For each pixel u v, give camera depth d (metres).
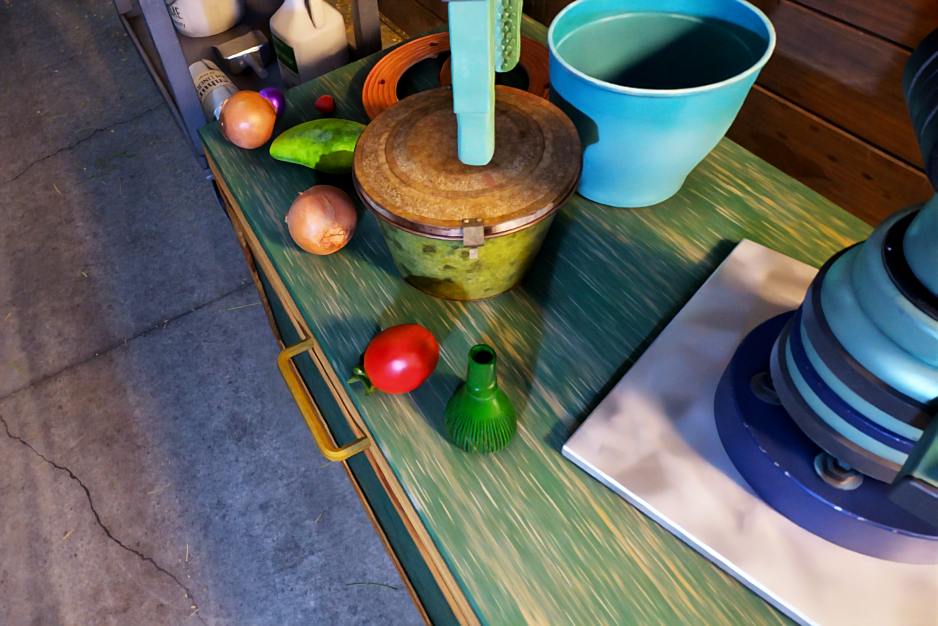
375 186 0.588
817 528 0.442
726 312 0.569
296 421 1.213
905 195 0.845
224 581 1.054
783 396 0.442
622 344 0.585
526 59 0.849
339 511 1.089
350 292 0.686
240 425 1.231
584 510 0.502
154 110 1.994
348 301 0.679
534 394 0.571
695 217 0.659
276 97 0.881
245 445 1.202
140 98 2.055
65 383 1.380
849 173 0.900
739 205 0.658
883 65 0.804
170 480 1.187
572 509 0.505
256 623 1.004
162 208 1.686
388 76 0.886
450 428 0.548
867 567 0.432
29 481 1.245
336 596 1.006
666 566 0.468
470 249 0.549
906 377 0.356
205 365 1.337
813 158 0.940
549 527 0.500
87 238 1.670
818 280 0.414
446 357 0.613
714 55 0.646
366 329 0.651
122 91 2.105
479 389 0.499
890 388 0.363
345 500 1.099
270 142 0.879
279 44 1.481
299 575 1.036
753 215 0.647
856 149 0.877
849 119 0.870
